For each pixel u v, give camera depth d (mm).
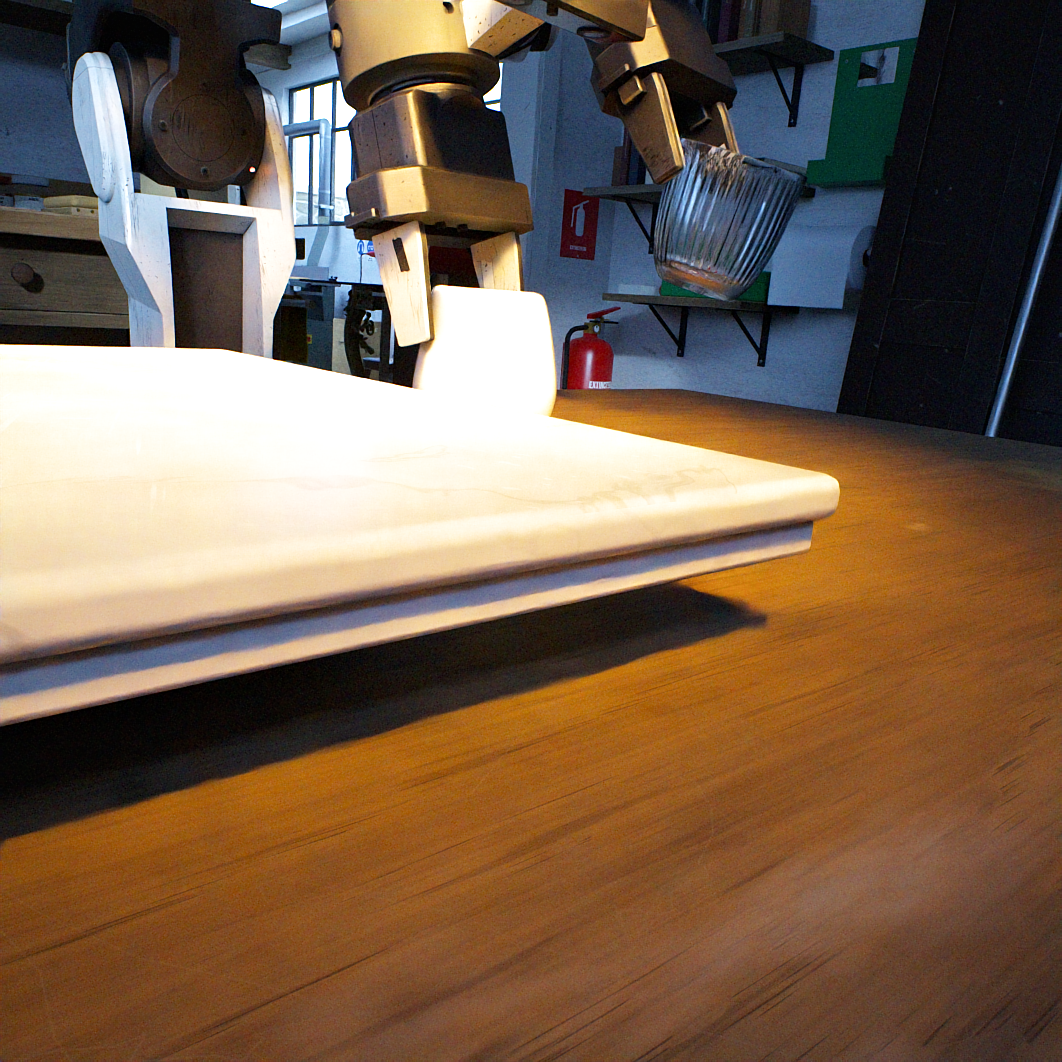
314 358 8480
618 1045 101
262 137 905
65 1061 94
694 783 158
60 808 137
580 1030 103
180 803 141
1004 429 1943
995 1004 111
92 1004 101
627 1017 105
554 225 2868
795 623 245
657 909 124
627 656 213
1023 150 1913
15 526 129
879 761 171
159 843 131
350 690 185
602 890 127
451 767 157
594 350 2883
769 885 131
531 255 2821
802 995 110
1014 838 148
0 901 116
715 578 281
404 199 471
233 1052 96
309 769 153
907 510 405
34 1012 100
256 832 135
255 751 158
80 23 914
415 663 200
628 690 194
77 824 134
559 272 2923
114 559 117
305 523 142
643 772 160
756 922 123
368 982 107
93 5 873
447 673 196
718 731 178
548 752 165
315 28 8261
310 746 161
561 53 2722
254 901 120
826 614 254
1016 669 223
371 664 198
